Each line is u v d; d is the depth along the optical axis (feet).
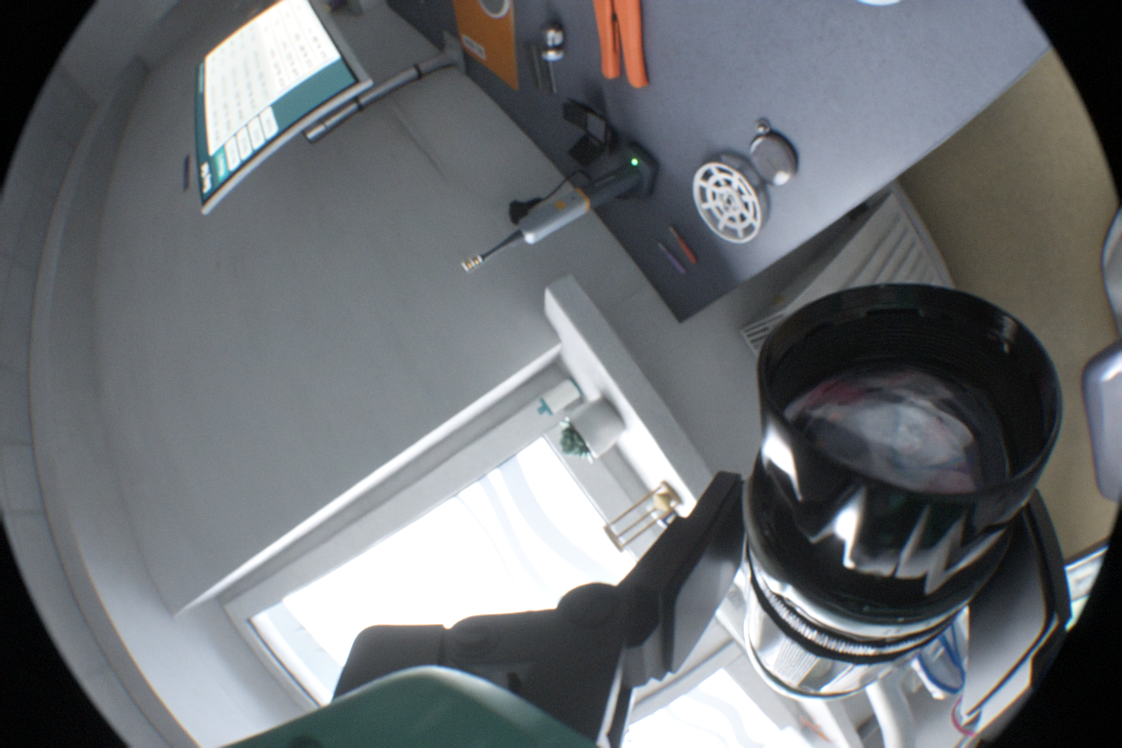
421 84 2.228
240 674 1.555
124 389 1.618
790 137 0.739
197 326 1.802
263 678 1.783
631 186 1.435
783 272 2.146
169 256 1.859
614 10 0.857
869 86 0.435
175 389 1.706
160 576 1.366
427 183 2.074
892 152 0.492
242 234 1.939
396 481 2.464
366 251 1.976
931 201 1.643
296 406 1.796
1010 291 1.167
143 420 1.614
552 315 1.773
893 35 0.285
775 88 0.668
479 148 2.139
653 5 0.748
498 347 1.936
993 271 1.293
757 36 0.587
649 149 1.306
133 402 1.619
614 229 2.019
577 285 1.573
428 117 2.169
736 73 0.734
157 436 1.619
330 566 2.224
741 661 2.274
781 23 0.501
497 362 1.923
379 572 2.331
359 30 2.368
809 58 0.518
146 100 2.226
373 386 1.854
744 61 0.682
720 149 0.998
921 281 1.630
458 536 2.440
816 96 0.581
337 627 2.185
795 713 2.177
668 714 2.210
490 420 2.590
